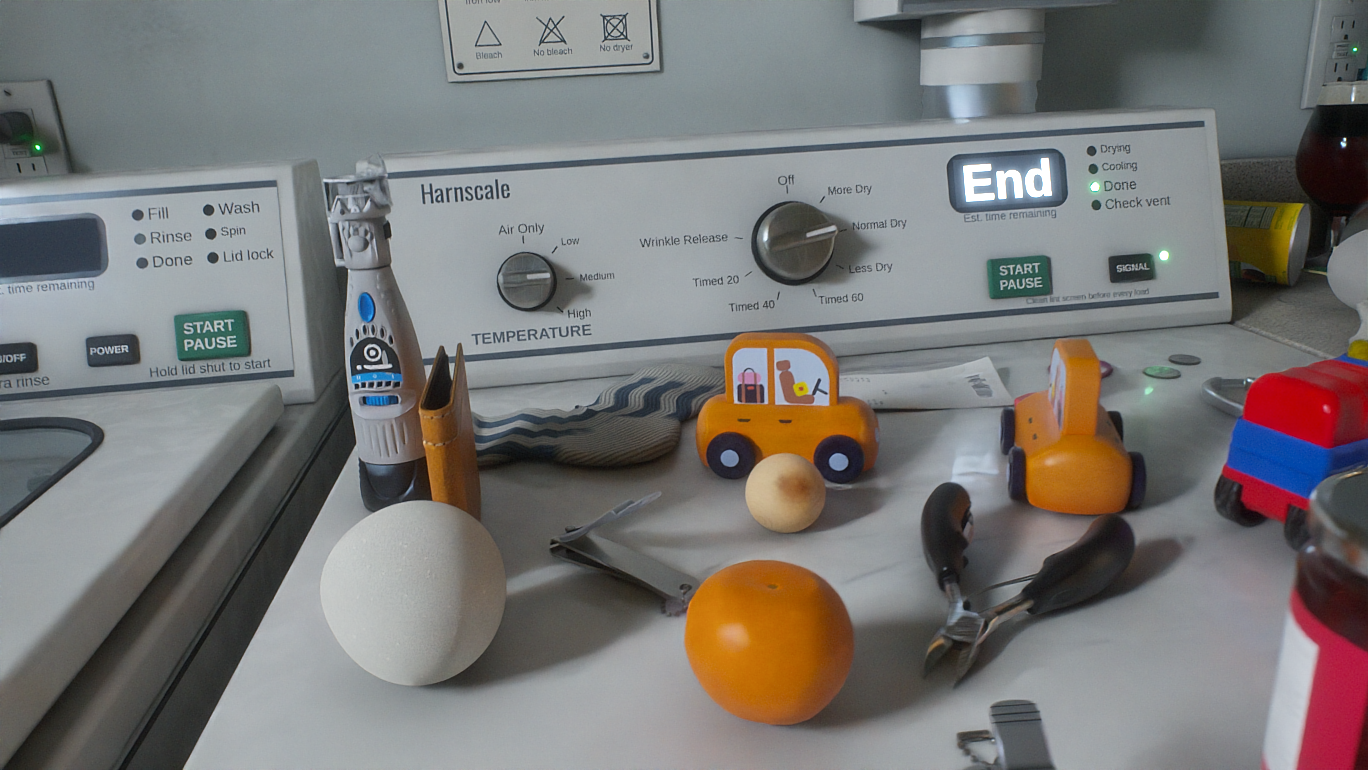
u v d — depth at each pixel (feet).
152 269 2.253
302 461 2.149
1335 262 2.551
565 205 2.354
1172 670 1.157
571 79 2.963
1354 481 0.839
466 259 2.329
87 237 2.236
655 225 2.377
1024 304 2.477
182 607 1.464
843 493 1.679
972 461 1.780
